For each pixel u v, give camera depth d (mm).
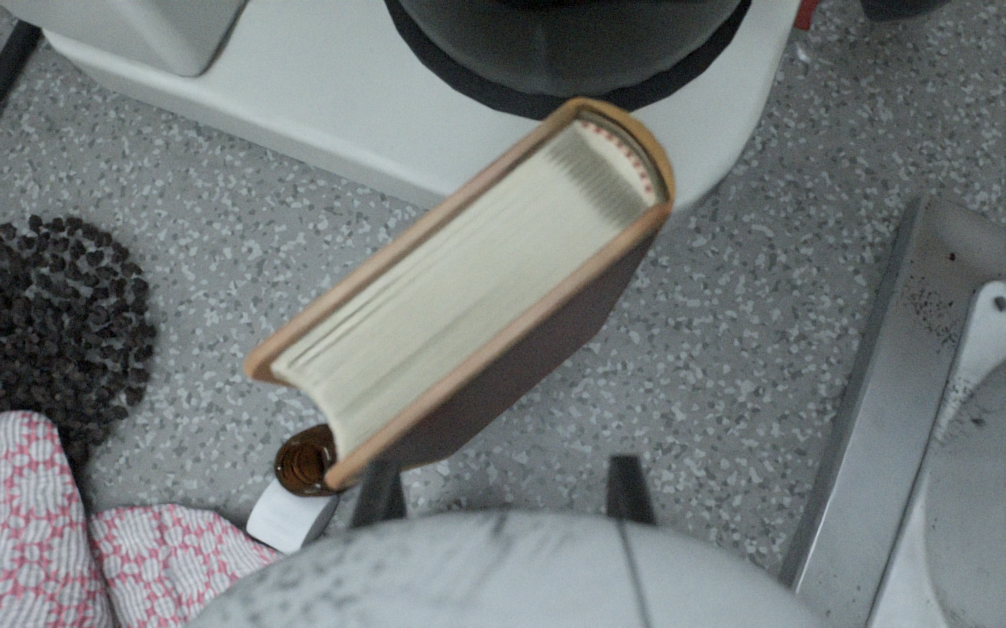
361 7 217
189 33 194
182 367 234
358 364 105
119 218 245
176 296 239
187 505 226
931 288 218
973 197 238
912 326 216
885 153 241
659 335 232
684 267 236
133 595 218
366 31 215
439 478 226
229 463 228
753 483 223
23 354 229
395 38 215
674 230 238
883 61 248
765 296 233
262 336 236
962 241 220
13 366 221
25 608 196
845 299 232
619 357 231
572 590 52
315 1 218
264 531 203
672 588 54
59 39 219
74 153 250
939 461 198
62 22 198
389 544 59
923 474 204
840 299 233
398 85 212
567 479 224
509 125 208
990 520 168
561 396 229
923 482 202
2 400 225
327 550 61
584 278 104
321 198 244
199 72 209
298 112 211
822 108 245
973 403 198
